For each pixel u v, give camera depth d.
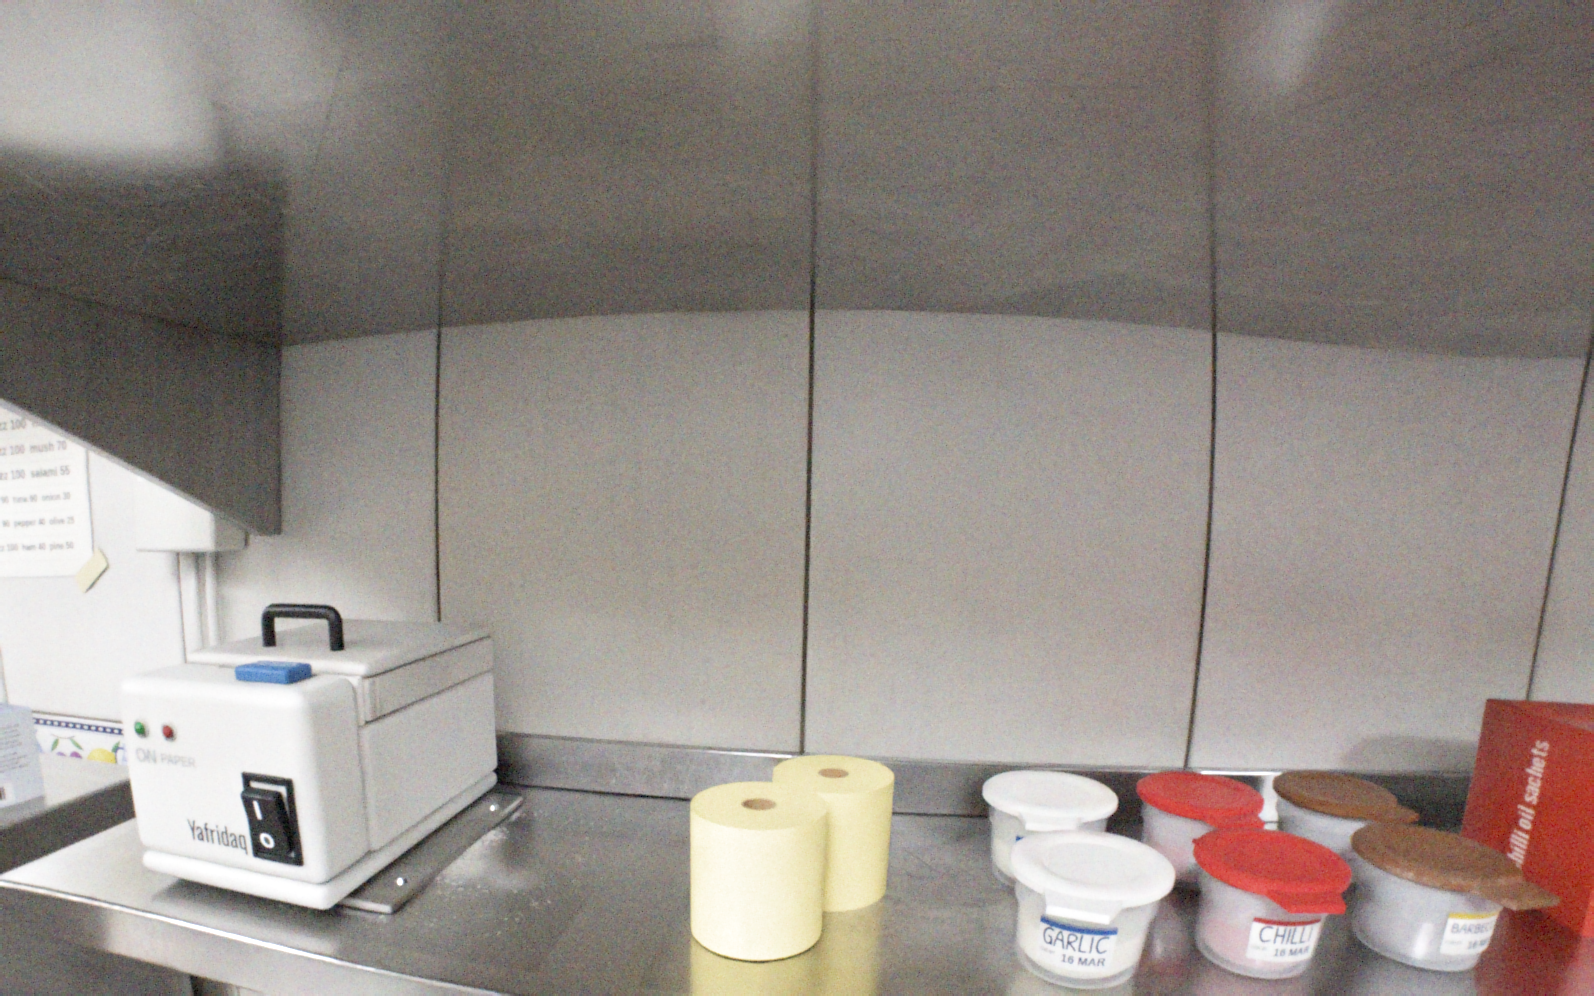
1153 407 0.461
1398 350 0.424
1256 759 0.483
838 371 0.486
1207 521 0.468
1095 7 0.155
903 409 0.484
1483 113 0.182
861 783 0.387
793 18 0.170
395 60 0.181
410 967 0.313
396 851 0.399
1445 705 0.457
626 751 0.531
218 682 0.336
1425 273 0.295
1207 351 0.450
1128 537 0.476
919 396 0.482
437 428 0.531
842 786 0.382
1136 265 0.340
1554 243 0.258
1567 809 0.330
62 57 0.172
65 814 0.474
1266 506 0.459
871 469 0.493
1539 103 0.178
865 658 0.512
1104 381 0.463
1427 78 0.169
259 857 0.335
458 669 0.465
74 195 0.246
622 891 0.397
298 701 0.325
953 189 0.275
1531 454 0.425
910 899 0.393
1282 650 0.471
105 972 0.502
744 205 0.303
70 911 0.338
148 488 0.528
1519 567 0.436
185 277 0.347
